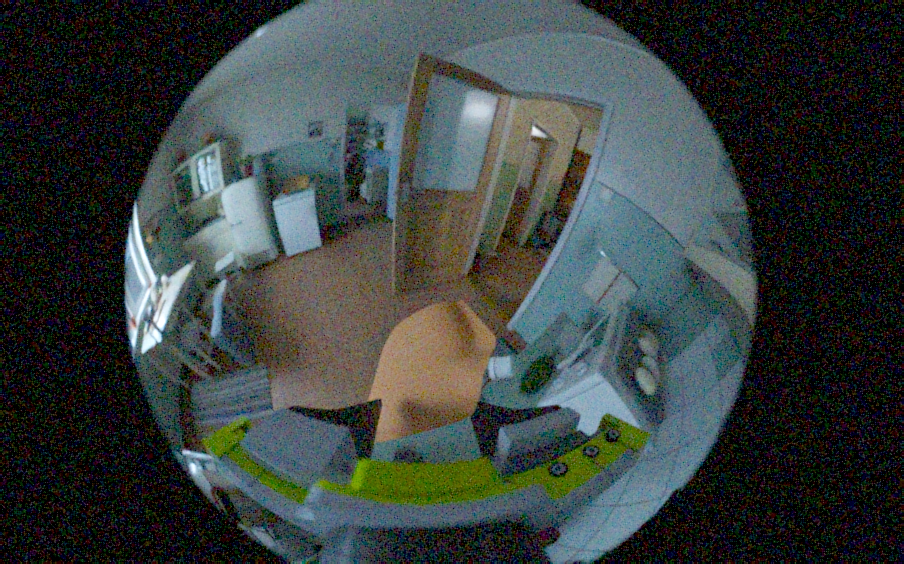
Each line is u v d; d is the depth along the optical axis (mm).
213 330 519
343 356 1229
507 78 707
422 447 315
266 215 1423
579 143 1886
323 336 1303
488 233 2378
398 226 1298
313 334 1287
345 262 2026
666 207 344
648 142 265
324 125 1398
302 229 1799
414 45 660
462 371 118
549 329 656
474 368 115
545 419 55
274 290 1484
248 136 761
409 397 114
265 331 1130
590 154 1829
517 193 2806
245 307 1201
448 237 1638
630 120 279
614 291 750
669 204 320
